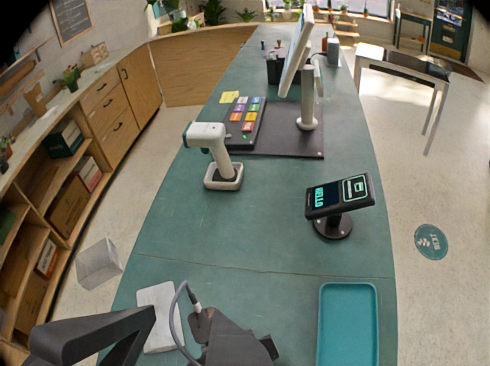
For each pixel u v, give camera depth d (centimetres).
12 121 130.2
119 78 196.4
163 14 319.0
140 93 234.8
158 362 46.8
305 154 79.6
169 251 63.7
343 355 45.0
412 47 410.6
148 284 58.4
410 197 180.0
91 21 184.5
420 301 132.3
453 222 162.1
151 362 46.8
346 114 93.6
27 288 123.4
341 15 394.8
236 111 92.9
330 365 44.1
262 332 50.2
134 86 222.1
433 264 145.3
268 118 93.2
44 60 145.6
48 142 159.4
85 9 168.0
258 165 79.4
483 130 233.4
